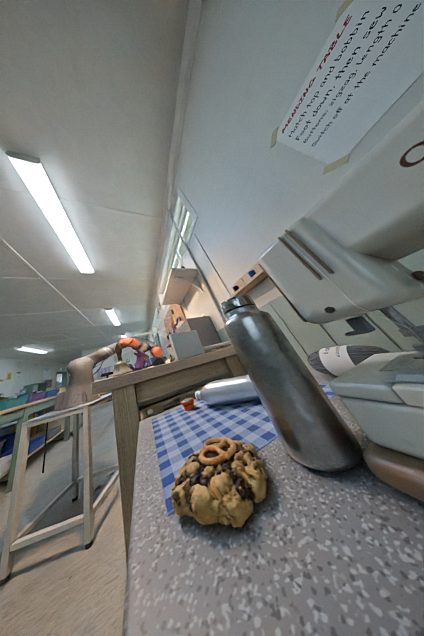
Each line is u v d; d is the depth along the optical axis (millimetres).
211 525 109
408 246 119
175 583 85
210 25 586
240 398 309
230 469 134
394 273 110
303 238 140
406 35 236
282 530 96
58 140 861
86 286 2191
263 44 426
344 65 298
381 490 103
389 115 263
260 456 162
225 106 587
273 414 154
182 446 218
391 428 103
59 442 2222
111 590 522
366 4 264
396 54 247
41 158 910
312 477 125
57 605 520
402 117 252
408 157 88
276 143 440
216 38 571
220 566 87
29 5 551
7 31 580
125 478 399
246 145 532
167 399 593
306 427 134
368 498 101
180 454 201
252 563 85
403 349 293
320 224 131
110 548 653
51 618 493
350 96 298
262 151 482
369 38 267
